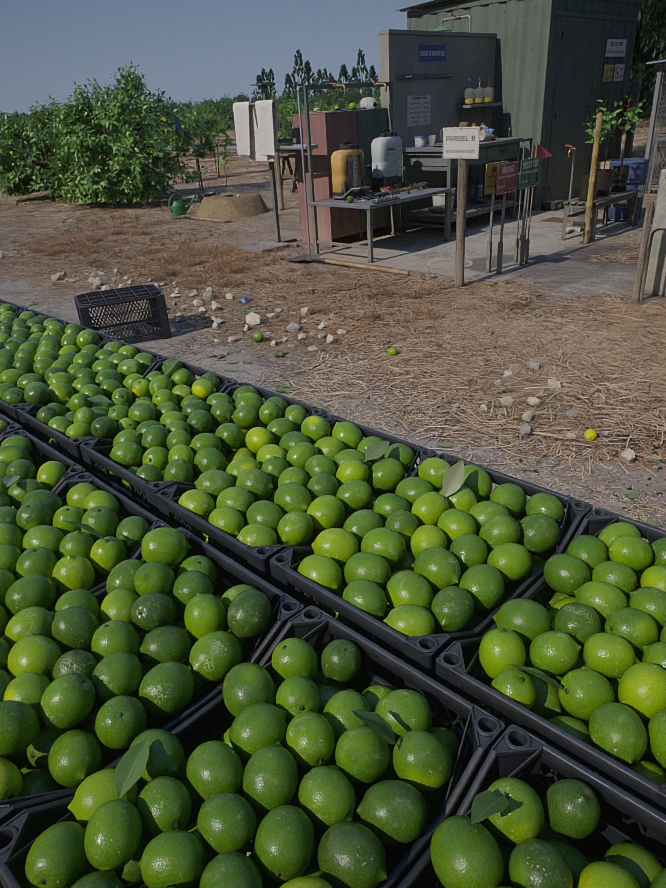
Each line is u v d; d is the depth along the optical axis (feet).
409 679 3.130
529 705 2.977
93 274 20.377
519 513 4.421
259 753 2.679
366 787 3.072
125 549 4.186
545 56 24.817
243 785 2.639
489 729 2.868
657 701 2.858
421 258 20.215
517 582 3.970
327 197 21.901
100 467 5.391
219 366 12.660
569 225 23.682
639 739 2.700
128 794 2.640
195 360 13.054
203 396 6.412
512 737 2.790
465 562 3.837
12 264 23.184
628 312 14.106
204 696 3.224
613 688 3.149
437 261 19.715
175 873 2.327
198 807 2.824
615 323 13.555
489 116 26.790
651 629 3.209
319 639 3.499
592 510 4.189
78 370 7.106
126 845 2.398
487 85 26.122
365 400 10.750
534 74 25.413
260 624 3.408
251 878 2.284
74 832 2.475
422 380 11.437
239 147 22.218
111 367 7.145
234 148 22.714
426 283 17.450
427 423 9.831
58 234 27.837
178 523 4.781
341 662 3.191
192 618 3.461
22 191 41.471
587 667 3.228
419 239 22.968
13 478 4.886
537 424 9.633
